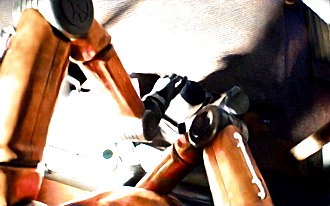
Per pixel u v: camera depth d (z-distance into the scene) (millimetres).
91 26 429
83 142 1019
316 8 352
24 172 317
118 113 554
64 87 861
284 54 1121
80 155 1152
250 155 492
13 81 330
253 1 1246
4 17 1020
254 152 913
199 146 552
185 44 1066
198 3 1186
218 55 1063
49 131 368
